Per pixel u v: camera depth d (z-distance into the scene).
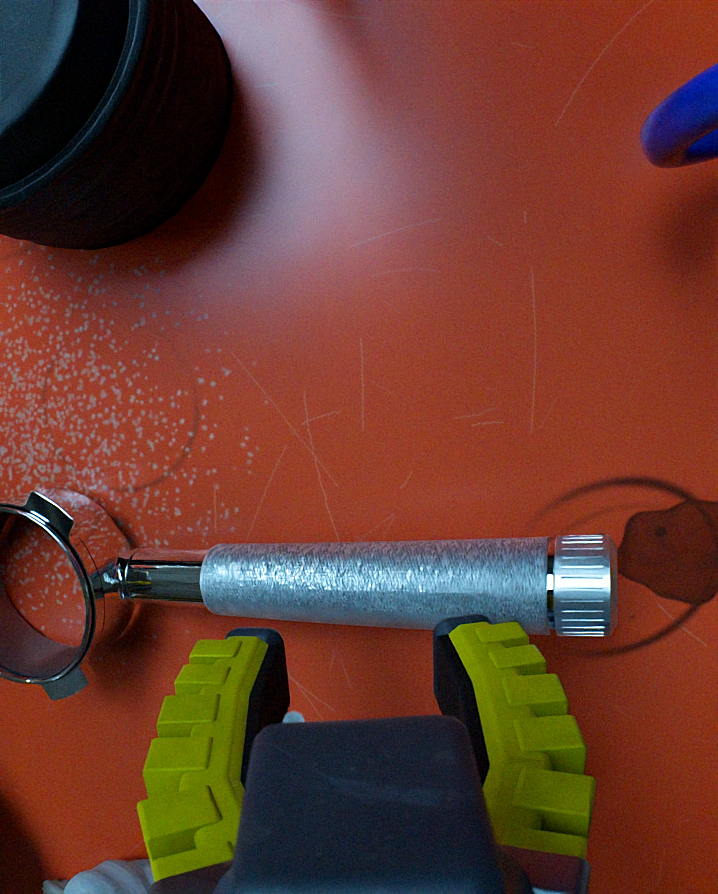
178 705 0.135
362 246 0.220
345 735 0.071
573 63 0.201
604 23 0.197
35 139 0.153
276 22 0.213
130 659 0.253
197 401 0.235
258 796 0.063
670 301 0.208
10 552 0.255
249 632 0.163
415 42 0.207
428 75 0.209
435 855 0.054
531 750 0.115
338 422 0.229
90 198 0.182
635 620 0.223
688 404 0.211
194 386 0.235
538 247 0.212
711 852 0.231
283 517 0.236
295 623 0.241
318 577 0.200
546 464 0.221
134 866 0.250
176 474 0.240
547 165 0.207
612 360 0.213
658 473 0.216
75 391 0.241
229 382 0.233
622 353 0.212
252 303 0.228
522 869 0.087
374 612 0.194
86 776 0.265
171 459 0.239
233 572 0.211
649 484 0.217
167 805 0.107
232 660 0.152
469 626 0.159
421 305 0.220
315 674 0.243
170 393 0.236
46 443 0.246
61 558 0.252
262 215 0.223
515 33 0.202
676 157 0.148
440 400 0.223
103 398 0.240
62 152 0.160
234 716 0.132
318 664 0.242
